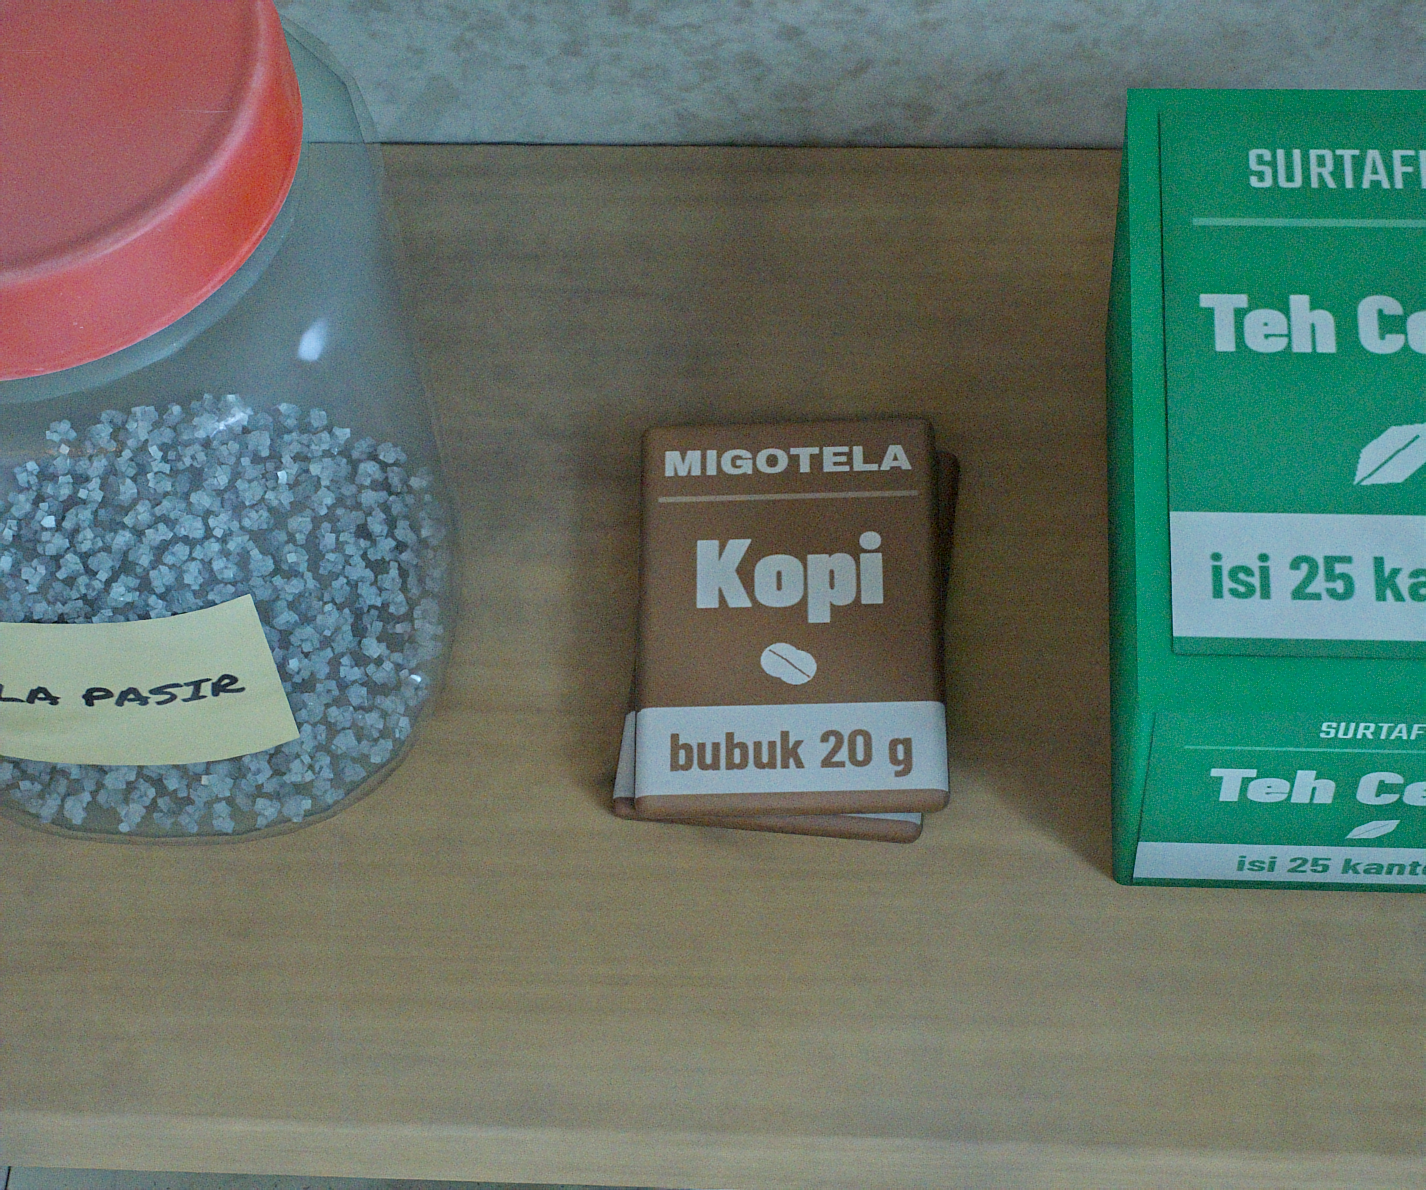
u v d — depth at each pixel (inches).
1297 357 18.04
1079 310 21.48
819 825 19.27
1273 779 17.79
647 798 19.13
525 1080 18.68
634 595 20.45
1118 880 19.08
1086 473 20.77
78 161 15.31
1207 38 21.34
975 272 21.70
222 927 19.34
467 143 22.75
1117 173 22.10
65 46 15.72
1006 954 18.95
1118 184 22.05
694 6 21.35
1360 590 17.19
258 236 15.82
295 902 19.40
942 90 21.96
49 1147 19.10
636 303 21.72
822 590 19.84
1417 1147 18.15
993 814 19.46
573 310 21.72
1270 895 19.06
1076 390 21.13
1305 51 21.40
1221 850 18.60
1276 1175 18.37
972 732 19.77
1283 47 21.38
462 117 22.50
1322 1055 18.49
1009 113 22.13
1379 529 17.39
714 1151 18.54
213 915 19.38
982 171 22.18
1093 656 20.02
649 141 22.62
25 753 18.33
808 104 22.17
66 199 15.19
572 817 19.61
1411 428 17.74
